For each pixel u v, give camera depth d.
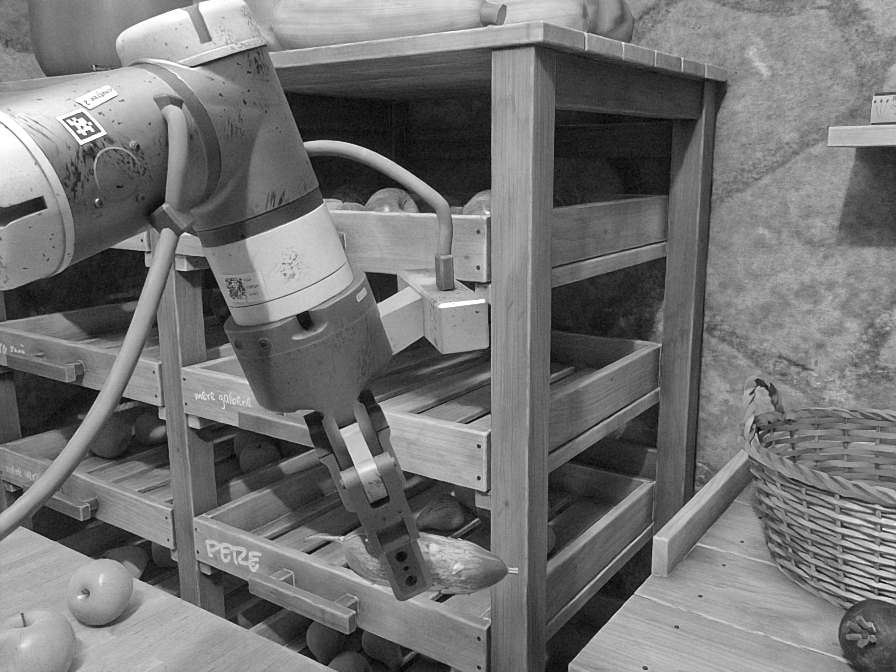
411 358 1.373
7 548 1.080
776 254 1.157
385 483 0.378
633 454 1.303
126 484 1.421
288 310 0.379
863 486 0.764
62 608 0.934
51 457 1.541
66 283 1.719
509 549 0.847
